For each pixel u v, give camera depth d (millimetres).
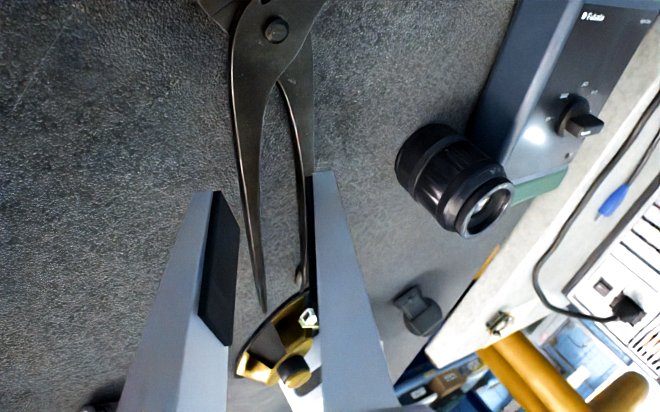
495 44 219
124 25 124
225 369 92
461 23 196
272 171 194
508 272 430
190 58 142
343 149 210
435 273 364
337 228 88
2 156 128
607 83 239
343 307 75
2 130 123
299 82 162
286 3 135
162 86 143
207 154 170
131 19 124
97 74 129
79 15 116
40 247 155
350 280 79
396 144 228
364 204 247
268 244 225
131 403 68
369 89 193
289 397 296
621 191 435
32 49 114
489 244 389
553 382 988
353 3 161
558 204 387
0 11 105
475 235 222
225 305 93
